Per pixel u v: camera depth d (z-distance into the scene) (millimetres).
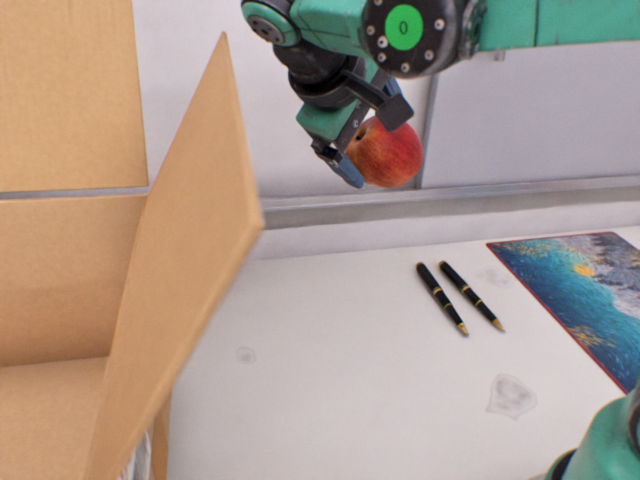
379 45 258
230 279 122
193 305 135
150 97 629
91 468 181
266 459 452
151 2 575
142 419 141
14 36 340
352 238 814
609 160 813
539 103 728
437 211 824
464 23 240
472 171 763
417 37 245
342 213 784
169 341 144
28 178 356
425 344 588
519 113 729
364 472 445
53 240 376
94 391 411
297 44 324
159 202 288
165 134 658
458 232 858
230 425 481
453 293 674
